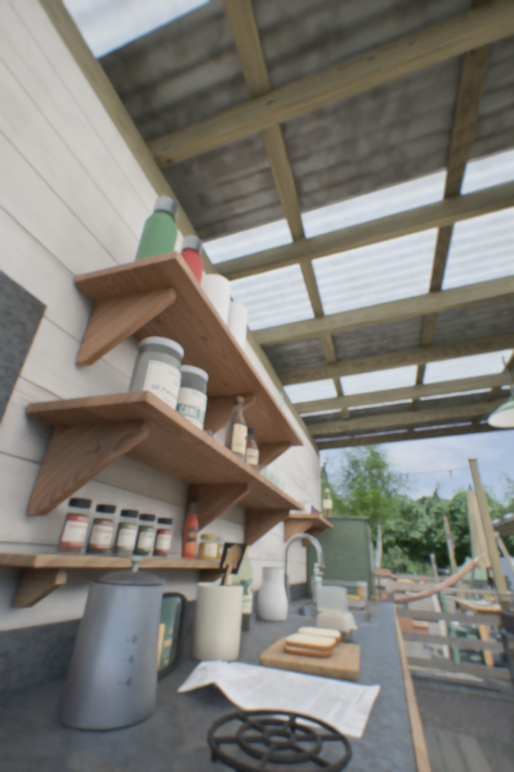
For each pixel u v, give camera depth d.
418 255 1.785
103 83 0.989
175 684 0.653
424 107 1.215
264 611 1.423
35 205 0.722
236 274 1.683
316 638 0.897
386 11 1.008
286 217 1.551
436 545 47.089
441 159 1.377
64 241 0.784
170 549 1.061
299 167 1.395
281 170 1.367
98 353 0.774
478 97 1.166
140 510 0.945
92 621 0.536
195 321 0.898
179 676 0.698
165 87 1.166
